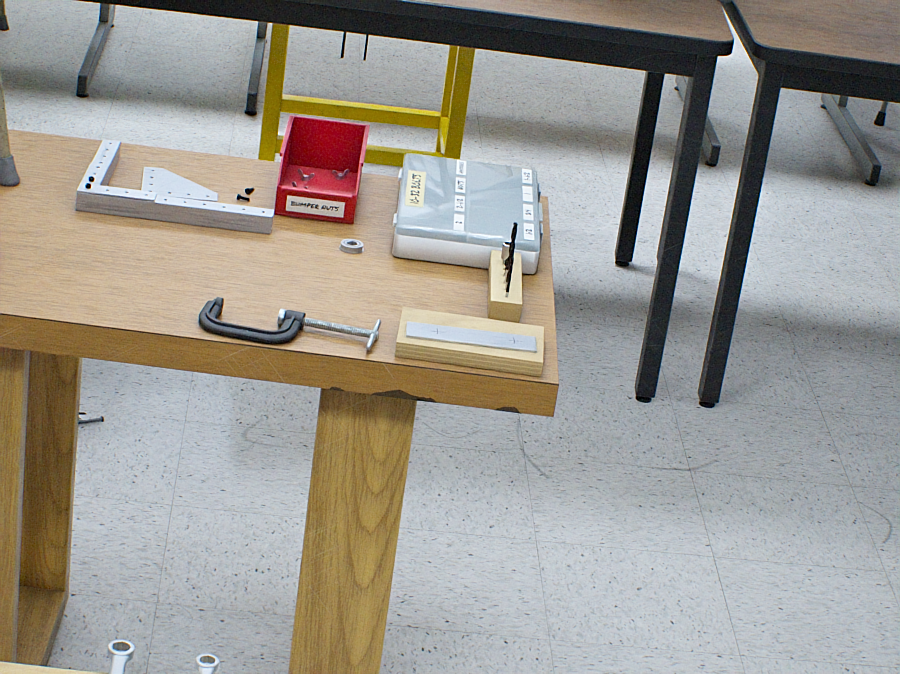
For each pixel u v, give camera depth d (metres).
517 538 3.675
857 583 3.681
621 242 4.792
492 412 4.089
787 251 5.037
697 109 3.958
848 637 3.517
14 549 2.698
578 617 3.471
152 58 5.700
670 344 4.475
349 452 2.631
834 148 5.766
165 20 6.013
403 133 5.416
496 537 3.669
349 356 2.519
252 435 3.883
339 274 2.728
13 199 2.812
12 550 2.698
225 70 5.684
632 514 3.802
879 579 3.703
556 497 3.823
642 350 4.181
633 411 4.171
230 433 3.878
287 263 2.738
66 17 5.932
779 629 3.514
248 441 3.860
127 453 3.762
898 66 3.913
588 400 4.189
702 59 3.918
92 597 3.334
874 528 3.868
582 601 3.517
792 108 6.032
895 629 3.558
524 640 3.389
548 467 3.920
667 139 5.642
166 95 5.450
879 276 4.974
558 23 3.867
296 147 3.031
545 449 3.982
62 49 5.679
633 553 3.679
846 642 3.502
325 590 2.713
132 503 3.610
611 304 4.621
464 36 3.912
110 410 3.896
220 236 2.788
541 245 2.901
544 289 2.769
